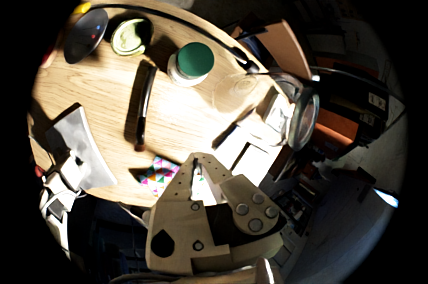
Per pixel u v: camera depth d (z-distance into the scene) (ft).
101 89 0.310
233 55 0.527
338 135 1.136
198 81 0.413
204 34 0.399
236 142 0.886
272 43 1.089
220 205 0.168
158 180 0.621
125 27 0.184
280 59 1.350
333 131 1.188
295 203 15.812
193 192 0.251
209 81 0.584
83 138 0.300
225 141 0.797
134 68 0.368
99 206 2.674
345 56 2.629
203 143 0.746
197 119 0.654
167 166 0.680
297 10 2.425
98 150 0.398
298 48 0.841
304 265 2.440
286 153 2.326
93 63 0.215
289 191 20.370
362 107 0.839
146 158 0.594
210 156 0.324
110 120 0.401
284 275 2.619
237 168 0.996
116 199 0.565
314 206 16.003
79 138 0.280
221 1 1.860
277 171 2.397
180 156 0.705
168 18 0.281
